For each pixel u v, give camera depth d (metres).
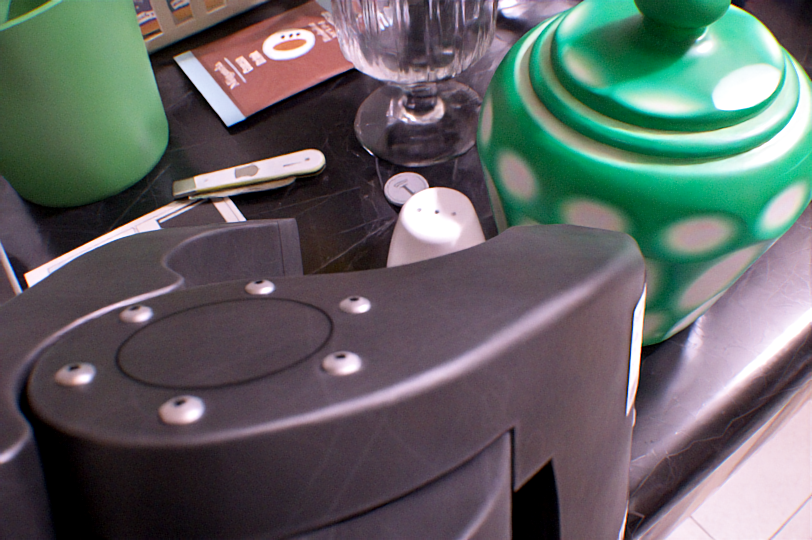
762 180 0.194
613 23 0.215
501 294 0.085
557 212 0.210
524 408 0.079
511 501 0.100
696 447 0.255
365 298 0.086
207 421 0.060
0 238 0.344
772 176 0.194
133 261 0.107
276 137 0.377
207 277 0.127
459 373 0.068
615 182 0.197
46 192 0.343
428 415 0.066
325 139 0.373
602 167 0.198
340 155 0.364
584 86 0.203
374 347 0.072
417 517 0.066
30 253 0.336
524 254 0.102
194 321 0.082
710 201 0.193
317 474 0.062
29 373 0.074
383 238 0.326
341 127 0.378
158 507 0.060
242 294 0.090
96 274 0.102
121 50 0.313
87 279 0.100
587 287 0.088
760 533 1.043
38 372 0.071
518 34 0.420
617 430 0.108
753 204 0.195
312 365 0.069
